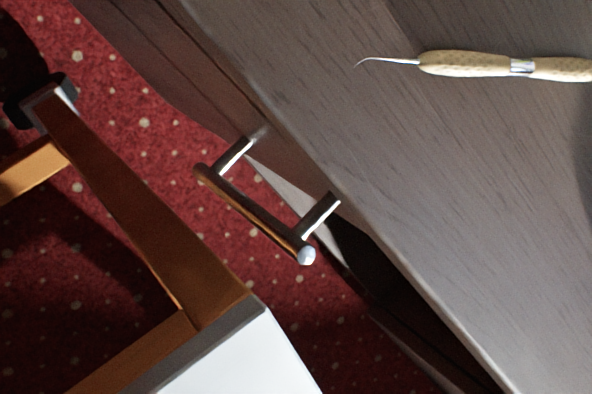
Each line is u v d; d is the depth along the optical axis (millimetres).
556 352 439
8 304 860
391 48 327
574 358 447
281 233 429
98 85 829
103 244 887
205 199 927
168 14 391
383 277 988
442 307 389
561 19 364
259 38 299
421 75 339
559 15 363
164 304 947
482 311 402
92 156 551
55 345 900
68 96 757
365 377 1135
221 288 349
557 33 366
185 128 888
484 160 370
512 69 347
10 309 863
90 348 921
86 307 903
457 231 377
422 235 368
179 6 287
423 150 352
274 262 1000
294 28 304
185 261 381
